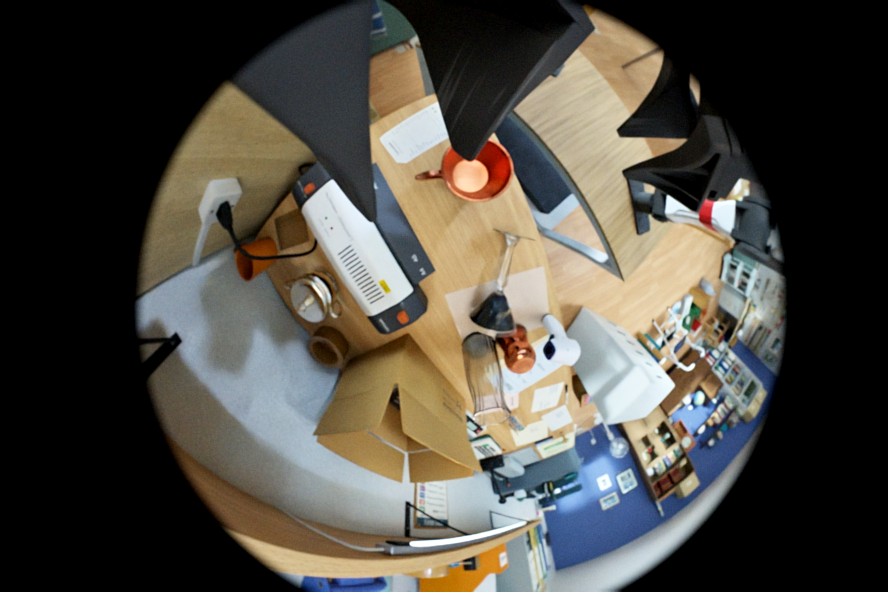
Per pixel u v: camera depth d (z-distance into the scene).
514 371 0.410
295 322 0.441
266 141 0.121
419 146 0.286
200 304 0.159
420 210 0.347
